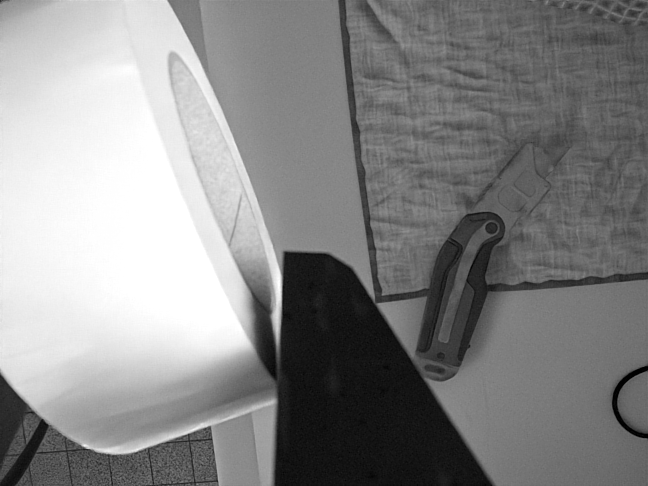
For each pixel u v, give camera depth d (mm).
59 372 98
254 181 362
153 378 103
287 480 80
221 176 178
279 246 363
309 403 90
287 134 358
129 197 90
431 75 346
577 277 347
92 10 98
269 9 353
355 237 359
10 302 92
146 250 91
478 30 342
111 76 92
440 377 341
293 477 80
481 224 329
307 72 354
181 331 98
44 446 1359
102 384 101
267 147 359
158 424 115
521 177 333
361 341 101
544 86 341
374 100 350
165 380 104
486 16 341
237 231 178
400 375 96
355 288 112
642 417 351
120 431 112
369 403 91
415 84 347
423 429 88
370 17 347
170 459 1334
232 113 360
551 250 347
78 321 94
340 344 100
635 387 350
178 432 124
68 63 93
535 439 358
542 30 339
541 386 355
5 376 97
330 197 358
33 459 1364
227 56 357
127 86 91
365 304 109
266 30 354
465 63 344
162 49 120
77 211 90
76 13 99
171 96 111
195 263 93
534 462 359
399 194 353
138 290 93
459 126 347
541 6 338
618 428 353
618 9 323
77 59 93
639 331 347
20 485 1371
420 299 358
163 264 92
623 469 354
